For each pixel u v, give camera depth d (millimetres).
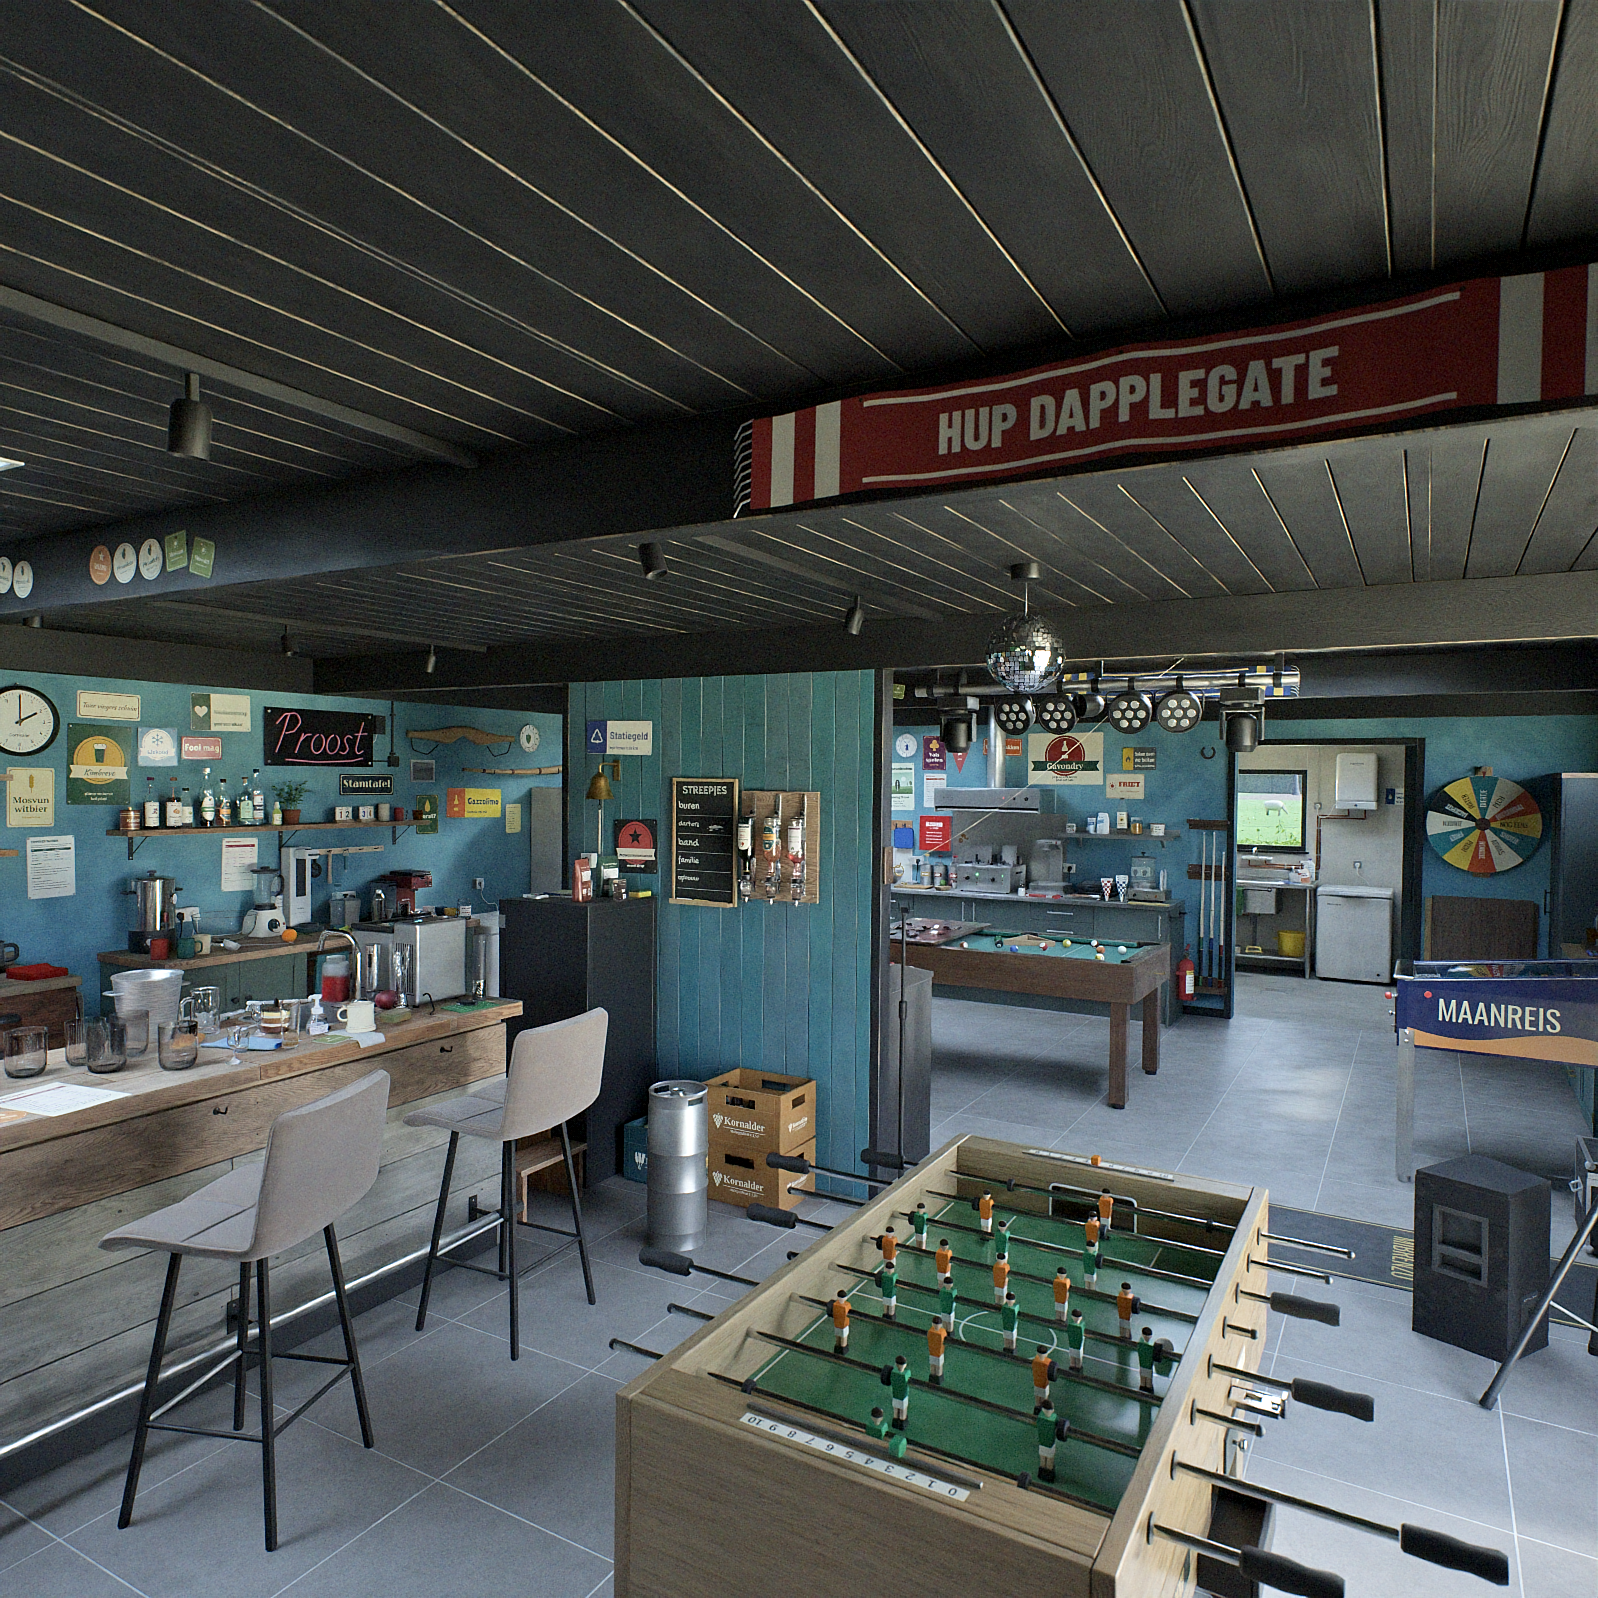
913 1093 5136
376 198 1292
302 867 6384
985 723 9314
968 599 4116
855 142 1167
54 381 1917
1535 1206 3523
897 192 1265
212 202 1307
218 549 2764
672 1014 5228
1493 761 7550
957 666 4526
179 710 5884
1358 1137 5647
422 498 2397
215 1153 3215
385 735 7043
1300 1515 2739
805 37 1004
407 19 988
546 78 1067
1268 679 3992
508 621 4843
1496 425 1426
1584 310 1357
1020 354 1724
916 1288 2063
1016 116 1119
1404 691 5754
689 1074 5184
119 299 1581
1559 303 1371
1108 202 1298
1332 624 3803
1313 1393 1719
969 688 4565
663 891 5245
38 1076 3131
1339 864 10503
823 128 1143
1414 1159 5328
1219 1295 1962
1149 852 8702
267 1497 2590
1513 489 2519
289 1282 3435
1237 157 1192
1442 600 3640
